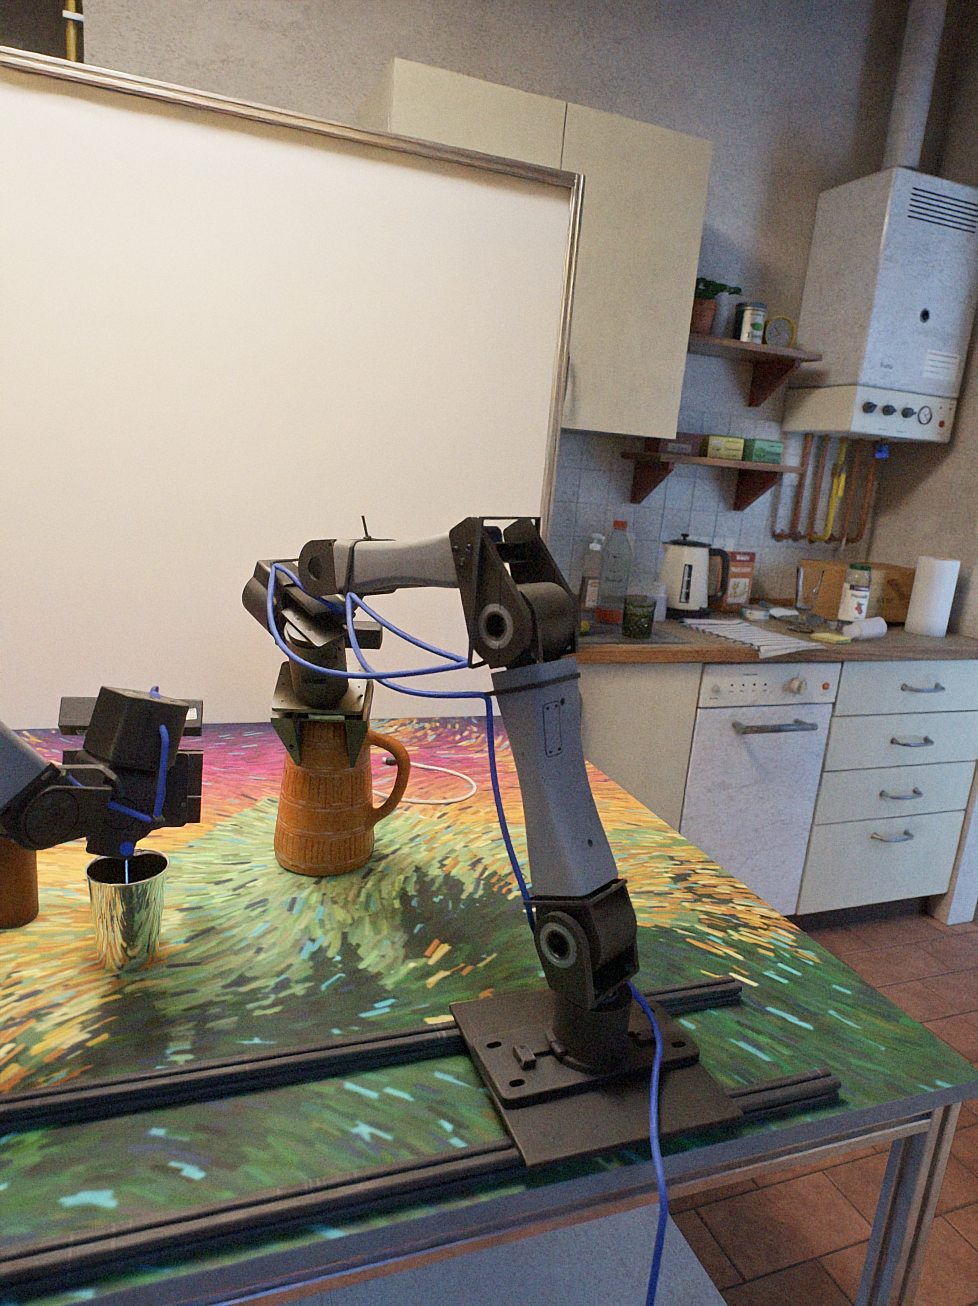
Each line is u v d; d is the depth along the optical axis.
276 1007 0.799
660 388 2.150
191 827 1.148
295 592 0.894
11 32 2.517
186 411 1.425
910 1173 0.812
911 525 2.779
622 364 2.096
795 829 2.352
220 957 0.868
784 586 2.857
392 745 1.035
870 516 2.919
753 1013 0.851
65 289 1.324
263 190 1.386
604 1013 0.687
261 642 1.561
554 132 1.902
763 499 2.741
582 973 0.673
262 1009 0.794
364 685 0.970
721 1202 1.573
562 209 1.561
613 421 2.124
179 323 1.390
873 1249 0.855
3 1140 0.626
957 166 2.613
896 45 2.530
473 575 0.694
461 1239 0.628
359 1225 0.583
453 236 1.506
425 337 1.531
